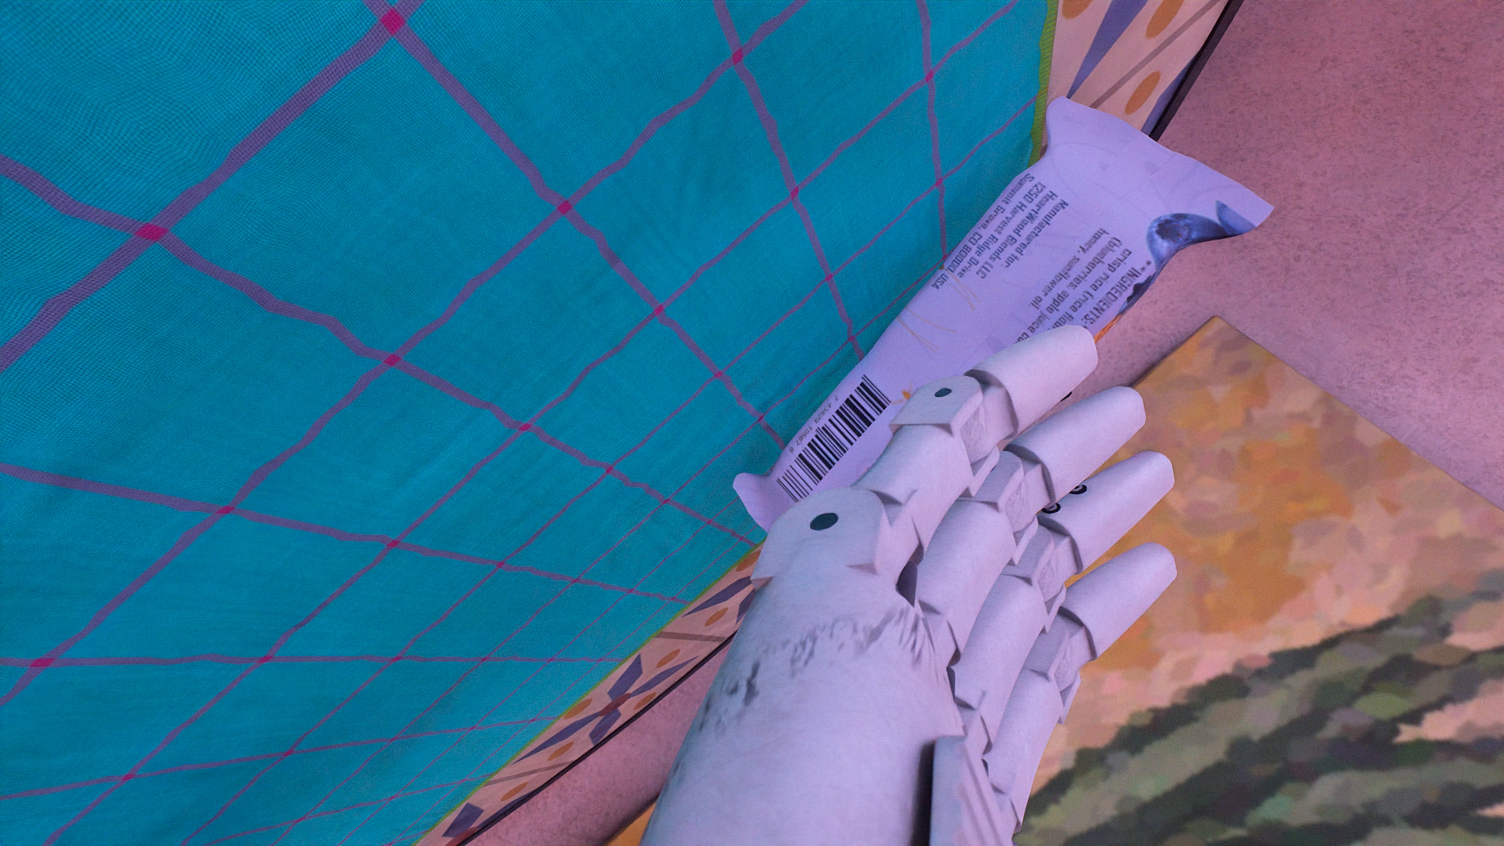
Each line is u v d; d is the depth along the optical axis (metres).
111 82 0.073
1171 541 0.359
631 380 0.166
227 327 0.098
